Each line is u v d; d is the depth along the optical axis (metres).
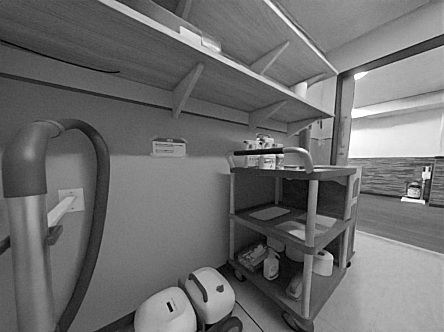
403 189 2.694
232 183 0.808
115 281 0.584
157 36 0.359
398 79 1.860
